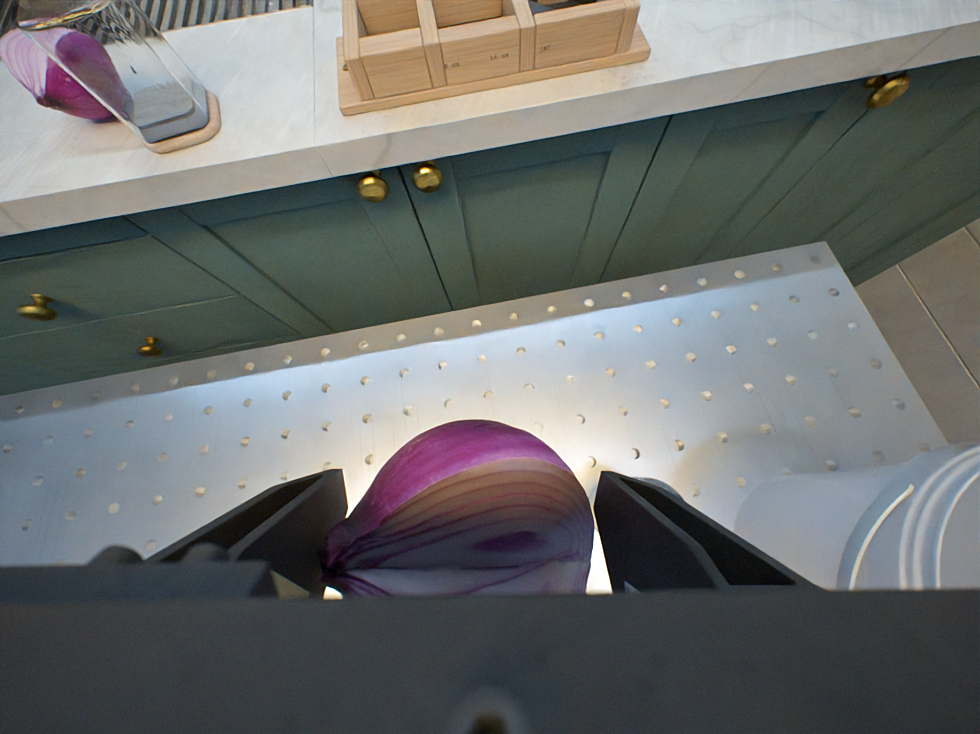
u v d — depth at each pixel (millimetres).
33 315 471
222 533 68
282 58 359
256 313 611
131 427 447
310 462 410
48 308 478
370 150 329
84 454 429
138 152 326
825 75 339
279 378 447
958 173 600
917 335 897
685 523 78
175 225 412
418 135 323
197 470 415
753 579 69
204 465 416
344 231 477
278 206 411
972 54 347
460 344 447
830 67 333
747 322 434
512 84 324
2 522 409
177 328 612
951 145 519
